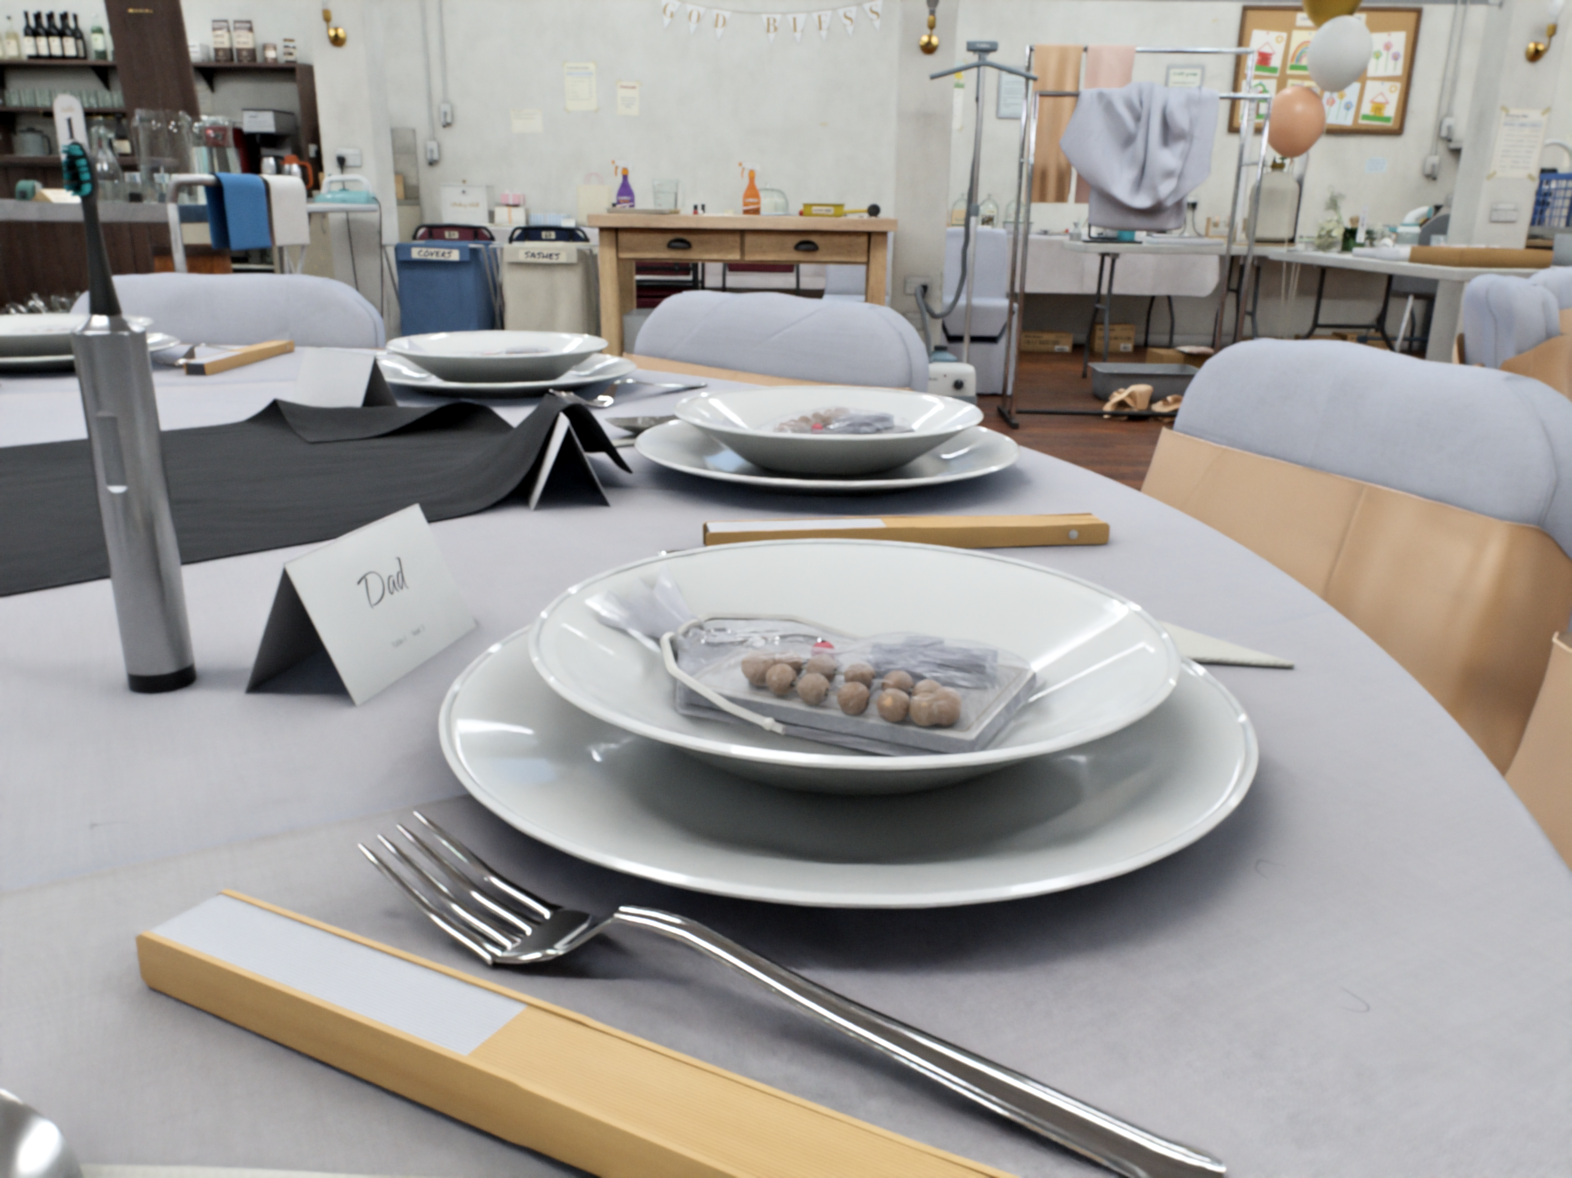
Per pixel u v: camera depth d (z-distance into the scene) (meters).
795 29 7.947
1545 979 0.276
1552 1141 0.228
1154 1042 0.253
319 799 0.350
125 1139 0.223
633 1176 0.208
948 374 5.198
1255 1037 0.255
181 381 1.130
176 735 0.390
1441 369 0.891
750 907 0.300
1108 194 4.942
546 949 0.273
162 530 0.410
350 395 0.948
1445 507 0.845
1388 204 8.171
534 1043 0.228
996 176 8.194
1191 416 1.140
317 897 0.301
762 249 4.965
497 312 5.357
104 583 0.541
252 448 0.828
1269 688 0.442
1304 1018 0.262
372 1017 0.235
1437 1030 0.258
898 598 0.453
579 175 8.275
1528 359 2.004
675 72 8.055
